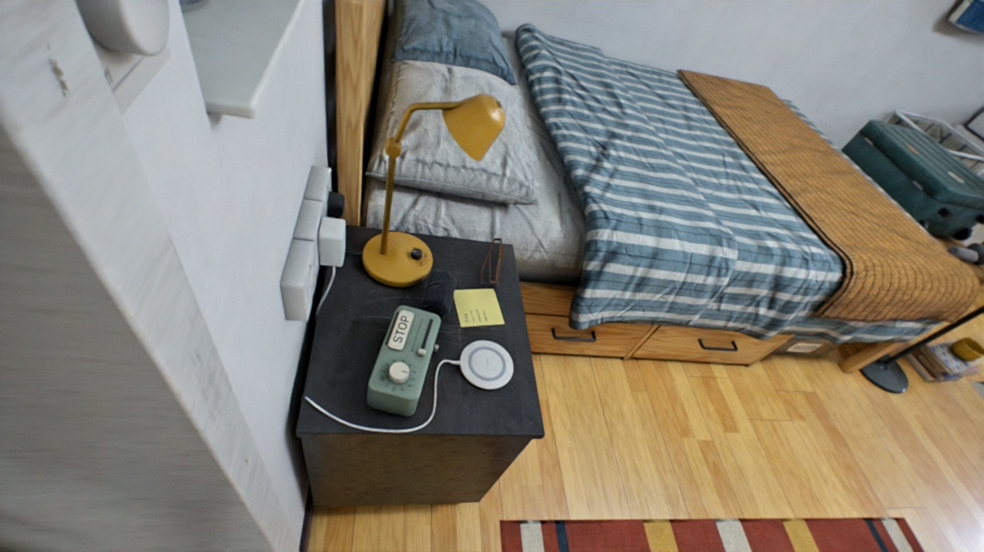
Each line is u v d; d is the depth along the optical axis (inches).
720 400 63.72
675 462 55.66
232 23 13.96
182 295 9.26
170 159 9.88
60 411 9.66
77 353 8.05
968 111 95.96
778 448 60.84
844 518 56.35
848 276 51.71
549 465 51.47
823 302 55.12
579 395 58.51
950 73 88.64
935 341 85.83
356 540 42.21
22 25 4.76
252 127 15.47
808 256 50.99
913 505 60.25
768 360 71.32
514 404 30.57
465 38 55.76
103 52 6.79
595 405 58.12
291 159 22.07
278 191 20.01
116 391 9.20
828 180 65.02
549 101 58.49
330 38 30.94
